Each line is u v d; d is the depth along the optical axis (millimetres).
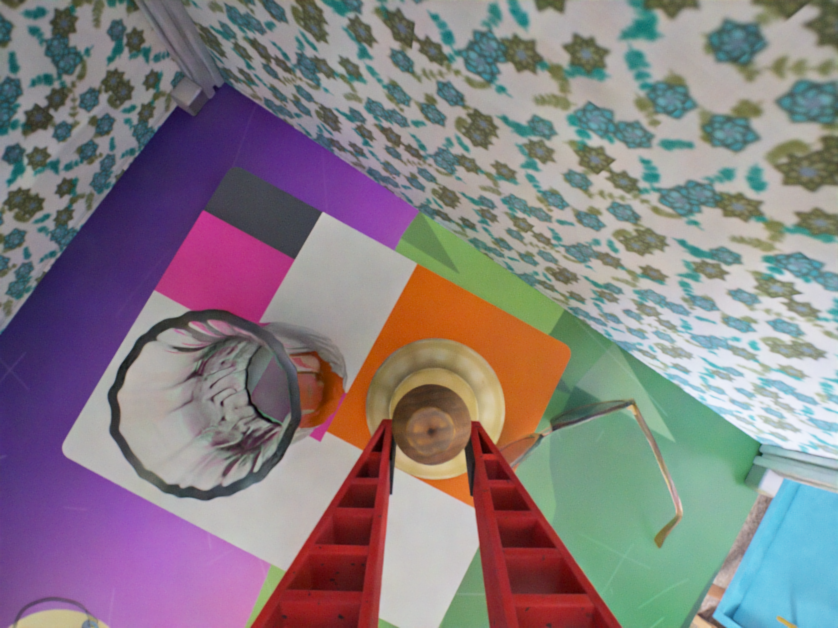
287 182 383
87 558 341
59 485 344
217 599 348
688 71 137
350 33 221
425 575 362
